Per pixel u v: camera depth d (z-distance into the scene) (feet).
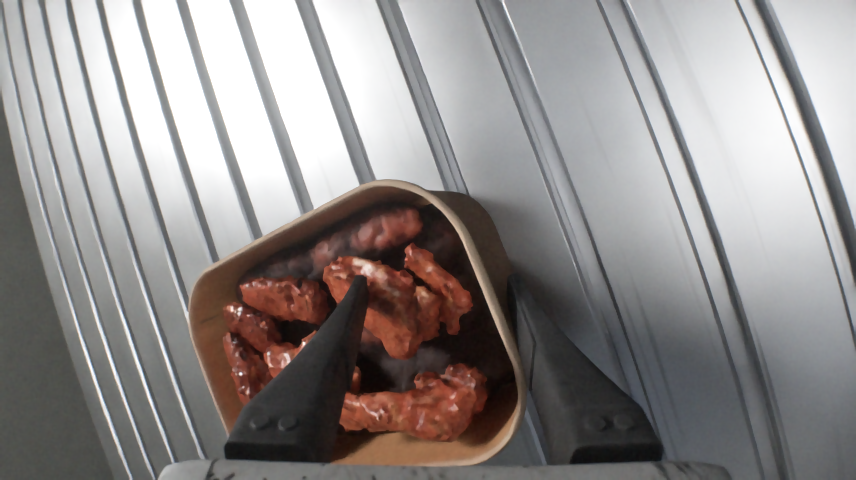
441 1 0.715
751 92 0.538
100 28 1.165
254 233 0.988
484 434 0.626
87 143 1.255
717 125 0.562
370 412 0.633
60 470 2.426
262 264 0.805
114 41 1.138
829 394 0.530
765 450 0.607
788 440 0.559
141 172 1.144
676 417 0.627
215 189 1.015
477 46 0.697
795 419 0.553
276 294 0.742
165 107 1.079
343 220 0.709
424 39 0.737
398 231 0.651
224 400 0.827
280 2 0.864
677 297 0.610
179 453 1.233
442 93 0.734
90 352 1.406
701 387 0.607
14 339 2.462
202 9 0.968
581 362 0.424
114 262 1.258
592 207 0.649
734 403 0.589
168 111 1.082
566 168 0.661
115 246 1.245
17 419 2.341
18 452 2.287
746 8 0.557
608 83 0.618
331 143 0.849
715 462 0.607
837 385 0.525
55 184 1.381
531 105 0.709
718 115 0.560
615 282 0.647
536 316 0.506
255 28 0.902
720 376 0.594
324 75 0.843
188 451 1.209
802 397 0.547
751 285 0.565
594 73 0.625
